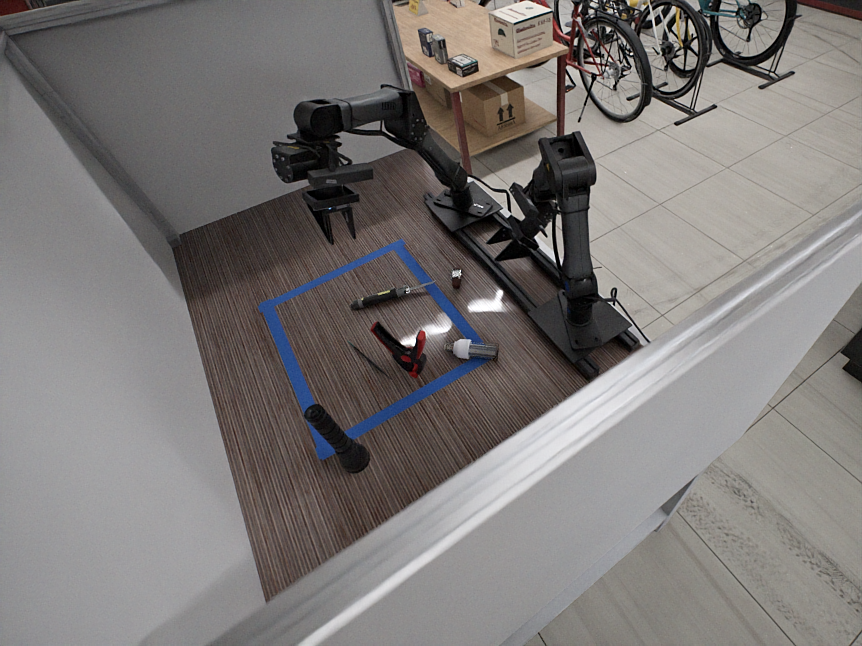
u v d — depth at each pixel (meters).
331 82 1.460
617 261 2.387
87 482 0.552
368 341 1.163
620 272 2.334
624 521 0.696
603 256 2.415
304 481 0.937
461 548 0.292
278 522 0.887
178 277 1.335
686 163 2.932
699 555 1.492
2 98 0.886
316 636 0.248
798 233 2.463
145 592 0.545
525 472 0.301
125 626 0.491
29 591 0.412
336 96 1.495
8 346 0.549
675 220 2.576
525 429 0.320
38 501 0.472
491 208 1.436
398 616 0.305
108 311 0.829
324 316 1.223
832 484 1.618
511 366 1.096
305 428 1.014
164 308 1.098
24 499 0.458
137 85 1.193
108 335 0.784
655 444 0.456
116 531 0.554
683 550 1.503
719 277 2.283
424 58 2.675
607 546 0.773
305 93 1.436
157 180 1.349
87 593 0.468
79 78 1.123
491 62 2.597
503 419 1.007
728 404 0.574
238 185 1.489
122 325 0.851
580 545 0.585
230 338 1.188
